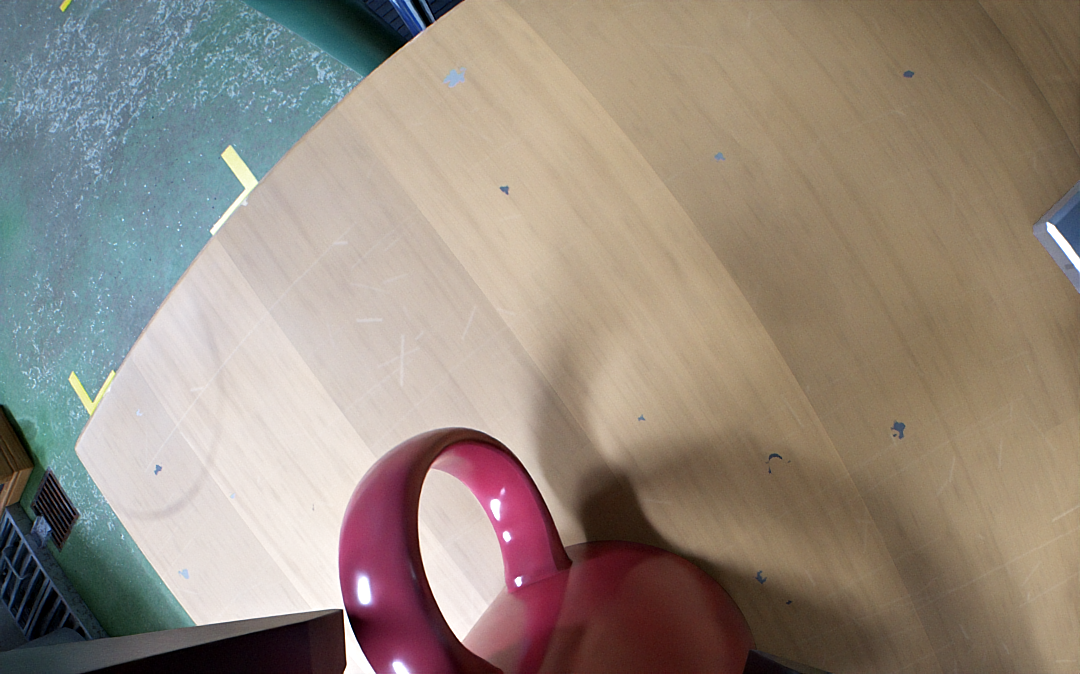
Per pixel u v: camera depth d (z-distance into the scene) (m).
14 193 0.665
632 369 0.140
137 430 0.158
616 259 0.127
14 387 0.887
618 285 0.130
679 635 0.118
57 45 0.501
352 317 0.139
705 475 0.150
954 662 0.165
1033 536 0.144
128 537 1.037
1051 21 0.075
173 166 0.676
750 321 0.131
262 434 0.156
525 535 0.144
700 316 0.132
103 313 0.810
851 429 0.140
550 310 0.135
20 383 0.882
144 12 0.501
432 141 0.115
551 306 0.134
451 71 0.105
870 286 0.122
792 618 0.165
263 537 0.172
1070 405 0.126
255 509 0.168
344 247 0.129
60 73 0.539
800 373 0.135
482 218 0.124
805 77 0.098
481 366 0.143
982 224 0.109
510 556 0.145
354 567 0.084
